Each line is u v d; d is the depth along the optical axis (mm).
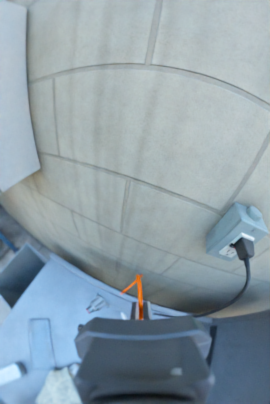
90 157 258
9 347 147
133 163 231
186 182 213
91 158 259
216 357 173
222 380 102
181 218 267
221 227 210
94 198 337
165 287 585
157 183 238
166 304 897
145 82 135
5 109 162
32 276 803
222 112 123
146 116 169
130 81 140
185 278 441
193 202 231
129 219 334
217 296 476
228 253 199
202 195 215
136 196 278
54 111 211
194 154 178
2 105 151
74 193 360
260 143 120
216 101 117
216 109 124
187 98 131
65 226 554
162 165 212
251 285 325
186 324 73
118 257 525
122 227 369
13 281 609
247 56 60
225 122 129
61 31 90
